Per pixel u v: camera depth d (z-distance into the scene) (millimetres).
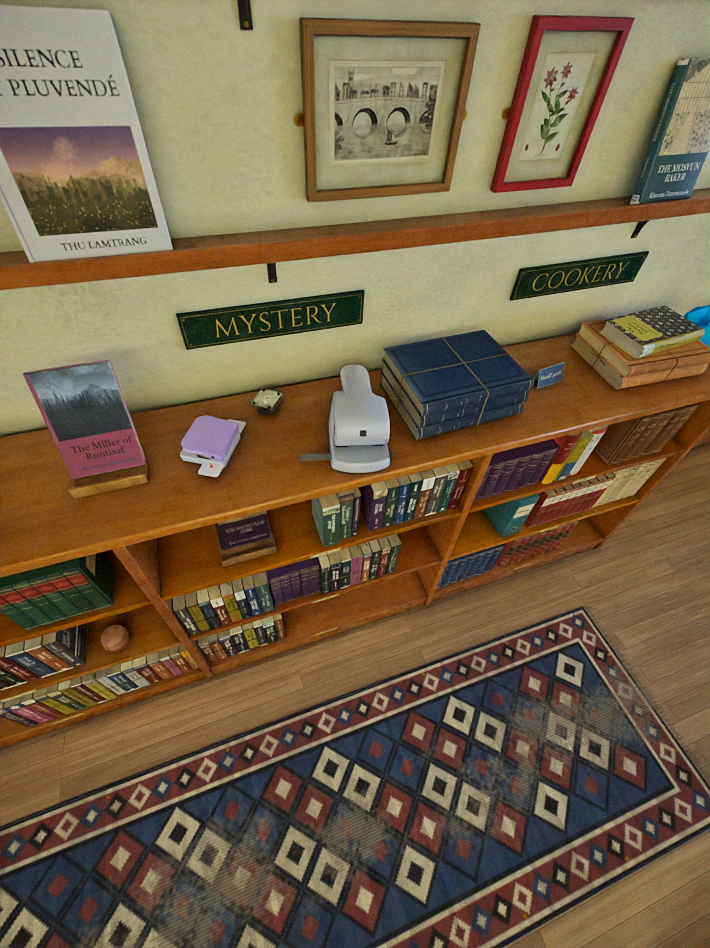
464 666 1613
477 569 1719
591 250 1175
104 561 1046
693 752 1479
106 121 646
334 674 1578
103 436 866
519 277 1148
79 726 1441
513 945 1174
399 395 1044
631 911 1228
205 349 1008
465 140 868
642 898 1246
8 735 1342
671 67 902
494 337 1291
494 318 1236
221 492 904
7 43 574
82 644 1222
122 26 614
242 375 1093
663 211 1039
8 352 873
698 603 1828
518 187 954
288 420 1051
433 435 1032
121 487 895
